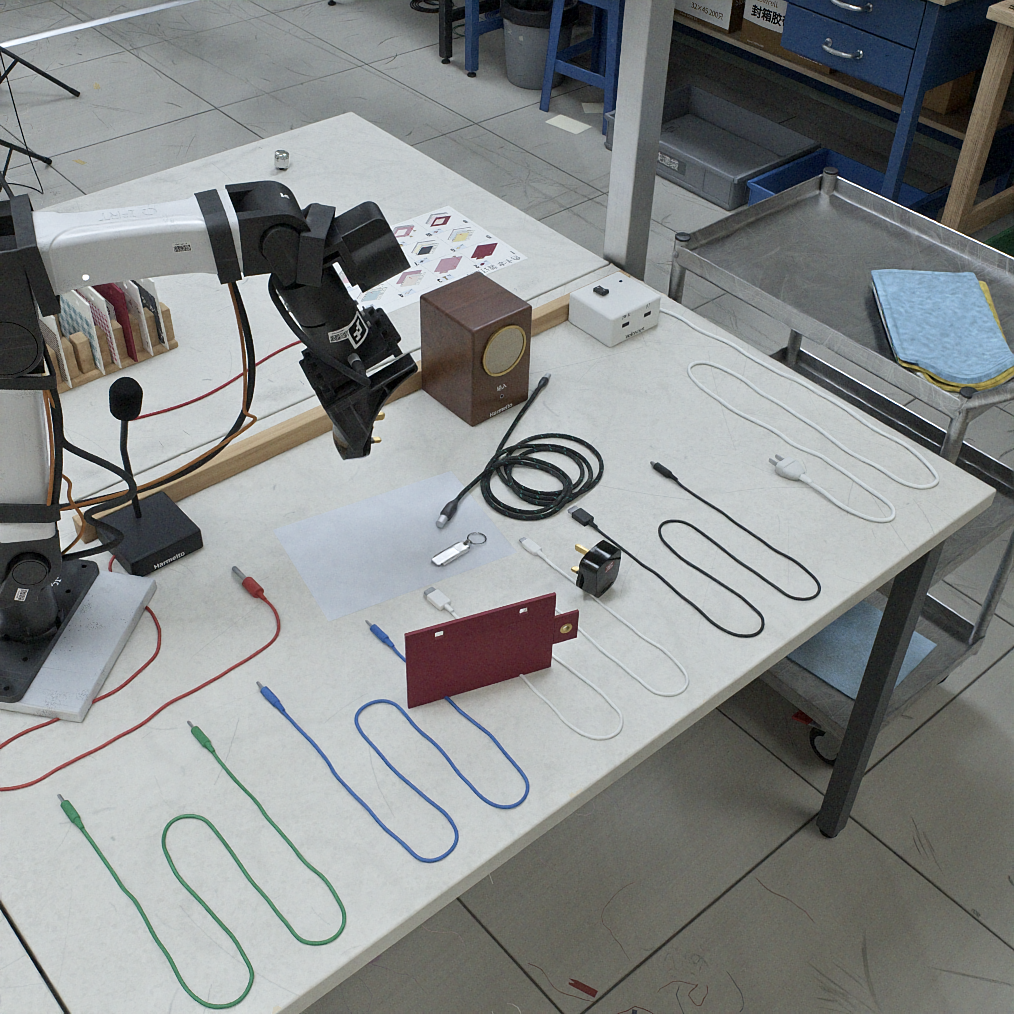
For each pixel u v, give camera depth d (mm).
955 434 1635
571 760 1248
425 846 1169
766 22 3789
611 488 1562
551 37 4013
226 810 1193
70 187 3688
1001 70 2961
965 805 2137
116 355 1694
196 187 2119
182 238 1087
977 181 3170
